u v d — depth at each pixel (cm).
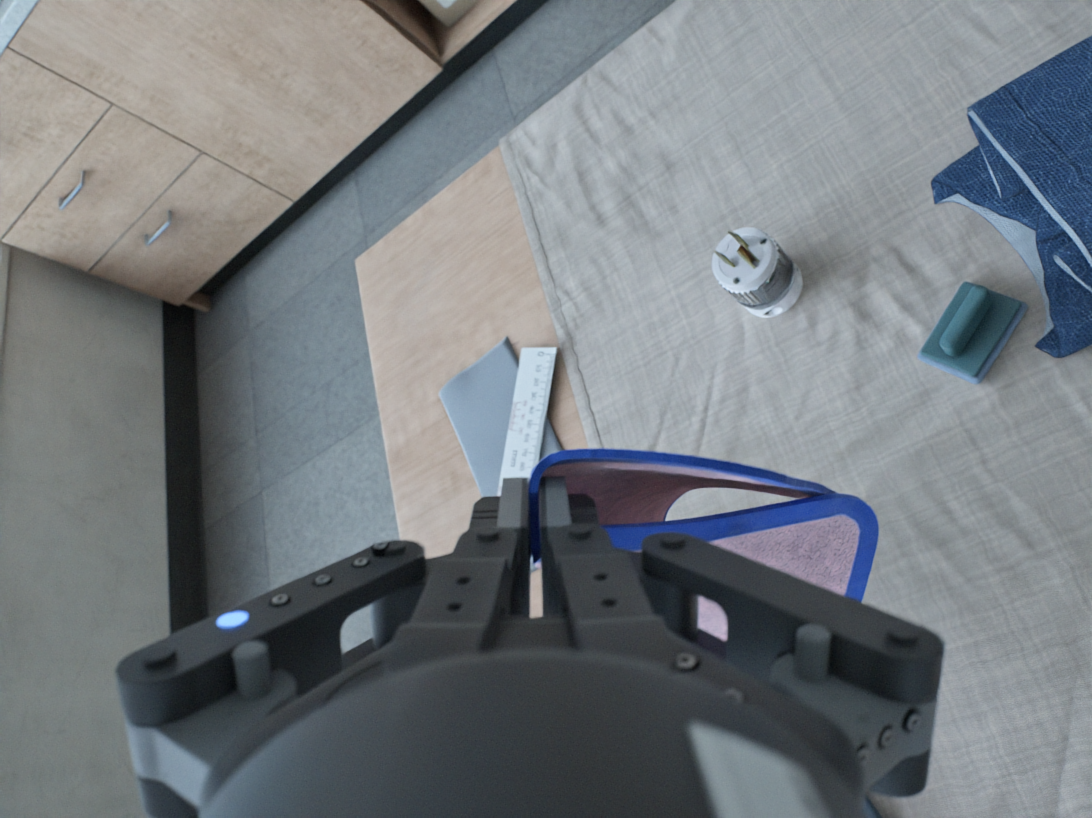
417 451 61.0
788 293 43.9
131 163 183.2
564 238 57.0
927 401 39.7
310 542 184.2
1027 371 37.3
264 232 222.4
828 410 42.7
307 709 10.5
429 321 63.8
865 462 40.8
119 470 201.0
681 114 53.4
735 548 22.6
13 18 147.4
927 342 39.3
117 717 173.6
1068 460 35.5
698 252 50.0
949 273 40.5
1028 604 35.1
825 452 42.2
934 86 43.3
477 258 62.2
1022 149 38.7
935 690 11.5
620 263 53.5
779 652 13.0
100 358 211.1
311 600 13.4
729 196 49.6
